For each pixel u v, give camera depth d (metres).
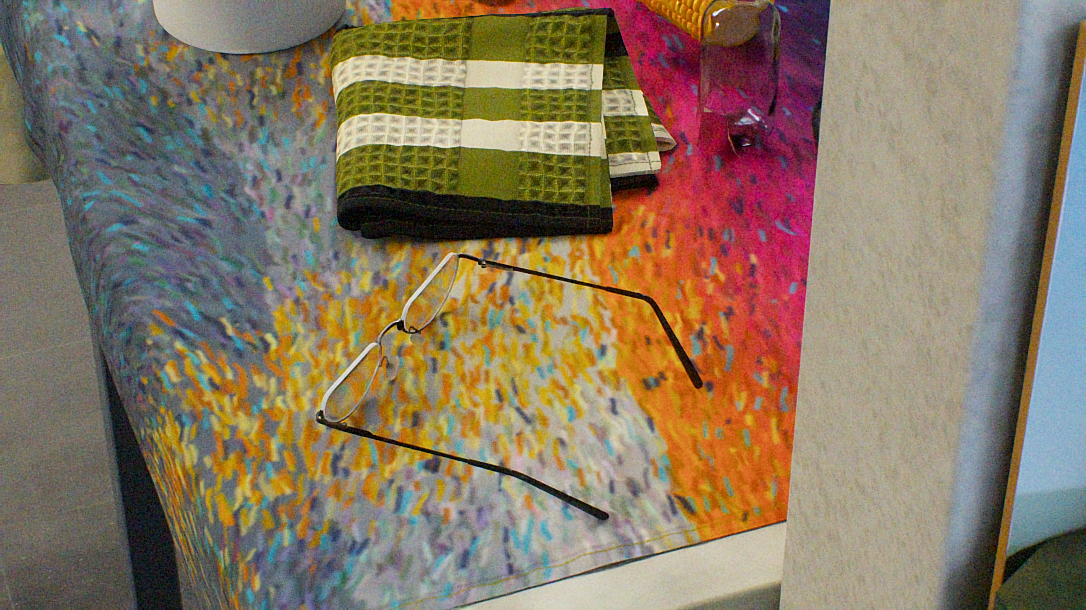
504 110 1.280
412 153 1.251
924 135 0.817
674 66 1.348
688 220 1.244
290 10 1.346
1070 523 0.865
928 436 0.865
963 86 0.782
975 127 0.781
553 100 1.286
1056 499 0.854
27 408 2.350
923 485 0.878
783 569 1.032
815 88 1.333
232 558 1.067
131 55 1.355
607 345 1.170
